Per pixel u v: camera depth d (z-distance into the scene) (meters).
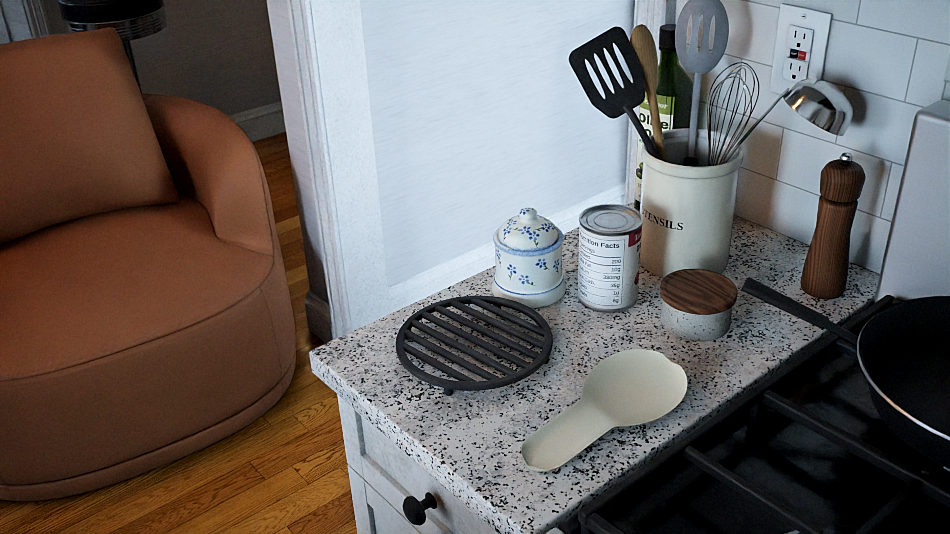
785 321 1.080
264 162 3.802
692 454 0.849
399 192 2.544
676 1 1.269
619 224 1.077
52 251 2.244
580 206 3.071
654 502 0.856
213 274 2.233
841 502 0.846
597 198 3.114
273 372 2.343
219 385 2.203
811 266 1.111
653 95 1.135
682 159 1.197
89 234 2.306
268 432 2.331
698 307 1.026
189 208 2.515
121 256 2.227
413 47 2.387
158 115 2.563
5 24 3.058
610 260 1.072
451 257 2.775
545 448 0.896
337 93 2.194
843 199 1.051
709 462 0.838
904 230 1.037
